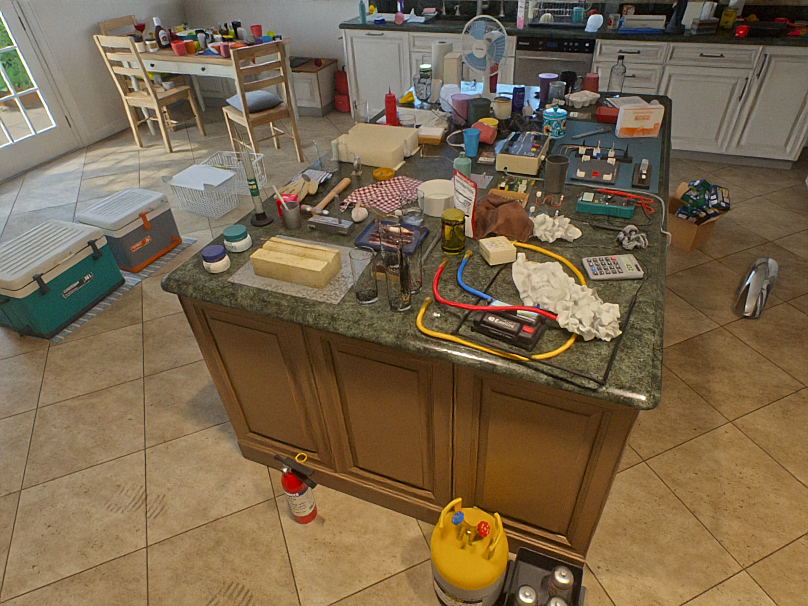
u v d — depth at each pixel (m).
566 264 1.477
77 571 1.761
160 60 4.515
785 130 3.743
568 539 1.589
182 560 1.776
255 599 1.667
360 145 2.156
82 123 4.835
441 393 1.388
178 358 2.568
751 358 2.418
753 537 1.763
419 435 1.543
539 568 1.670
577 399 1.209
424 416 1.488
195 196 3.988
